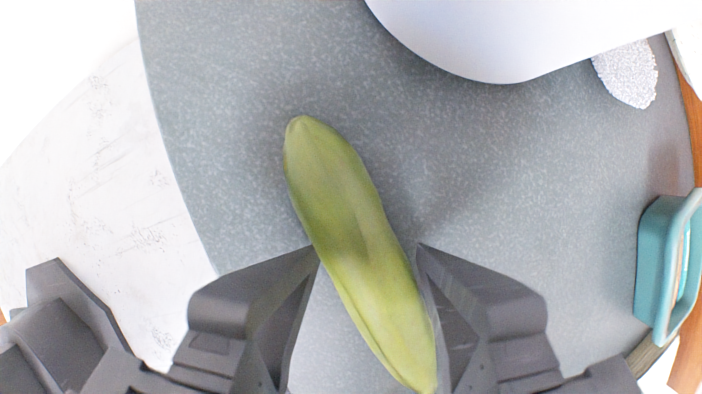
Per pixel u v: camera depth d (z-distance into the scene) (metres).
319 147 0.106
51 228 0.177
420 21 0.104
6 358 0.088
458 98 0.144
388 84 0.142
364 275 0.113
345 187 0.107
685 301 0.129
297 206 0.113
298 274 0.110
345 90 0.141
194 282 0.188
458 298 0.085
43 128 0.167
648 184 0.157
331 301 0.152
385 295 0.115
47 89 0.383
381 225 0.115
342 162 0.107
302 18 0.136
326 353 0.156
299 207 0.113
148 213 0.181
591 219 0.156
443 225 0.150
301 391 0.159
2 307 0.182
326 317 0.153
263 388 0.074
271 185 0.145
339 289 0.120
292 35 0.137
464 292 0.081
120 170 0.177
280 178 0.144
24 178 0.170
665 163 0.156
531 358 0.056
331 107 0.142
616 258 0.161
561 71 0.144
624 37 0.054
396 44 0.140
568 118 0.148
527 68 0.104
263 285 0.084
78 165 0.174
